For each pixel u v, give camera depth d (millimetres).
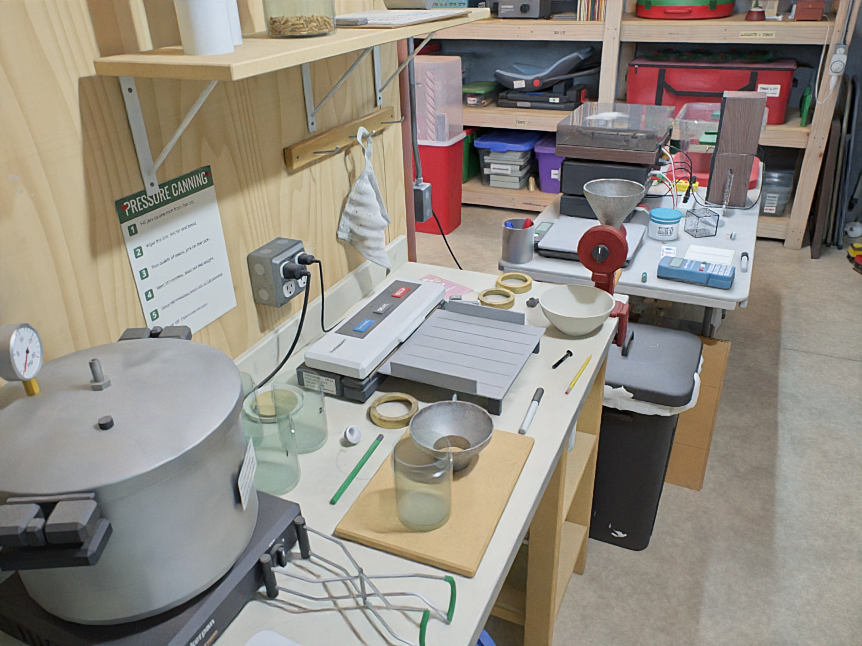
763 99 2400
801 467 2391
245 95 1175
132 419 704
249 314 1290
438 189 4321
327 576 906
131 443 679
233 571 828
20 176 836
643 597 1934
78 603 720
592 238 1407
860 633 1811
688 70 3968
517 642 1820
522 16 4251
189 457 691
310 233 1427
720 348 2159
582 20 4065
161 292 1075
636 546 2068
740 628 1836
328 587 890
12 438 688
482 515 974
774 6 3792
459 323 1413
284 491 1054
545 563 1515
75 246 923
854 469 2373
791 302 3488
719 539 2113
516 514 995
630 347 1919
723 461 2432
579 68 4637
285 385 1295
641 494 1962
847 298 3507
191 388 758
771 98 3856
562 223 2374
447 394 1272
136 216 1005
